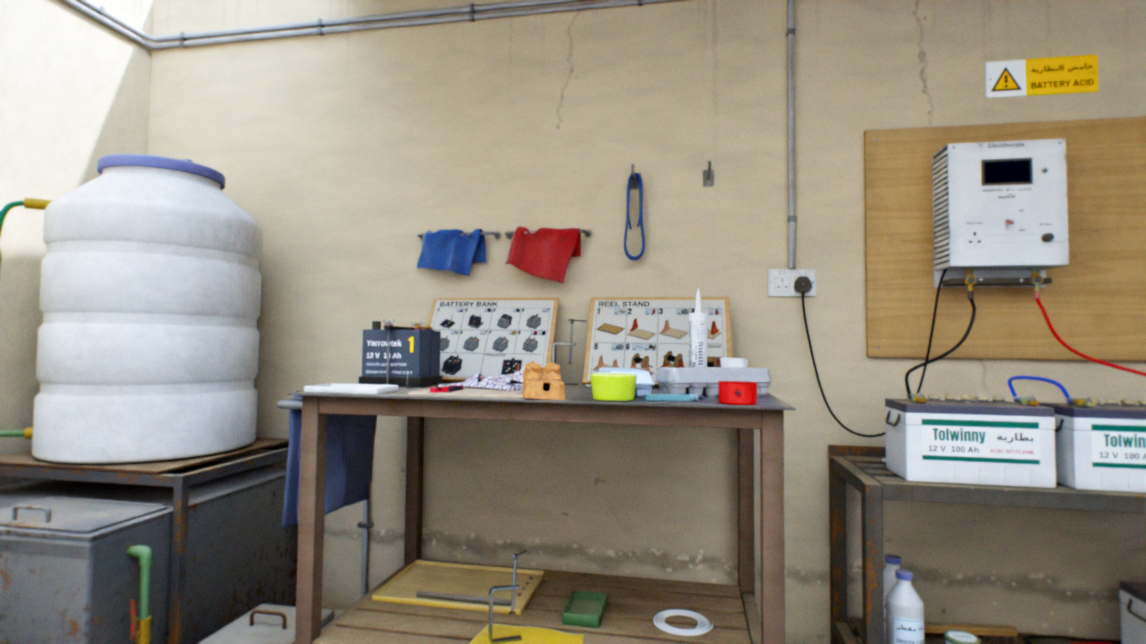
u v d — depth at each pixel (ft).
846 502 6.390
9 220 6.574
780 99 6.713
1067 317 6.037
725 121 6.813
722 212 6.772
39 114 6.877
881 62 6.534
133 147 8.046
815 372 6.419
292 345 7.689
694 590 6.211
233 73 8.044
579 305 7.024
